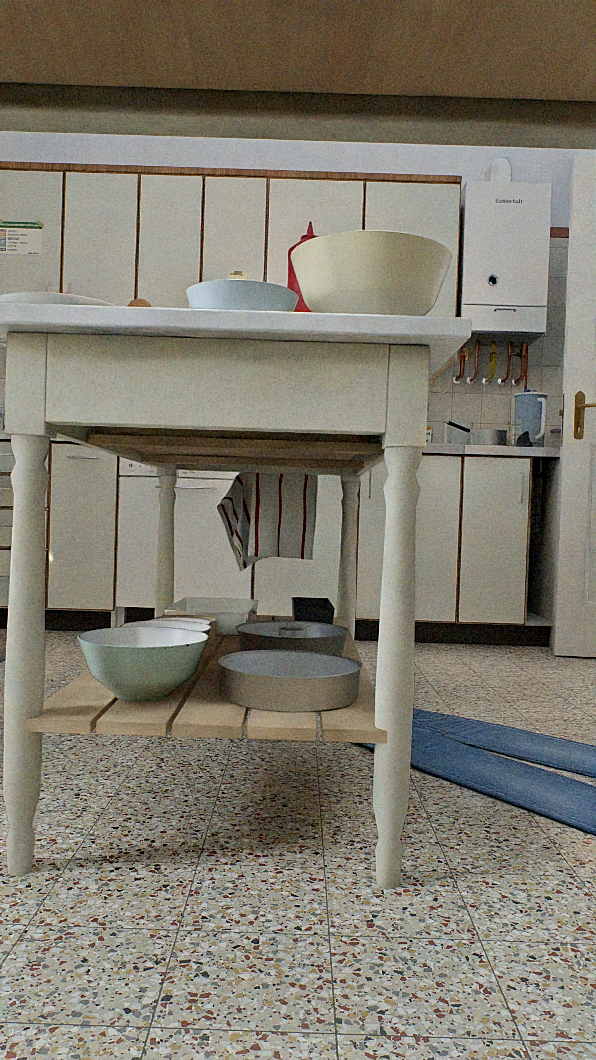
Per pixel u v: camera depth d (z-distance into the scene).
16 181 3.700
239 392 1.164
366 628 3.556
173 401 1.164
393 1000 0.916
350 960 0.995
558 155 4.024
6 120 0.227
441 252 1.161
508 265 3.717
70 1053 0.809
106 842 1.322
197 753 1.824
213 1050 0.821
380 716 1.186
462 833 1.409
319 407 1.164
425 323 1.111
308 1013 0.887
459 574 3.471
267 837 1.364
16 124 0.229
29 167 3.697
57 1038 0.831
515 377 4.041
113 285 3.709
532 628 3.554
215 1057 0.810
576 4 0.177
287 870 1.241
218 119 0.222
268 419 1.164
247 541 2.539
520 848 1.353
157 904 1.120
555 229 4.028
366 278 1.132
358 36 0.192
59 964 0.966
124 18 0.188
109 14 0.186
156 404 1.164
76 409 1.165
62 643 3.229
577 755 1.882
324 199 3.698
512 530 3.467
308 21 0.187
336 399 1.163
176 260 3.706
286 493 2.489
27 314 1.112
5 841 1.313
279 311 1.114
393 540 1.178
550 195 3.710
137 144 4.030
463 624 3.554
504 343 3.961
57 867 1.225
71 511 3.471
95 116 0.223
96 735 1.941
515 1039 0.854
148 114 0.221
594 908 1.150
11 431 1.166
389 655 1.177
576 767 1.791
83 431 1.510
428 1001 0.916
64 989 0.916
